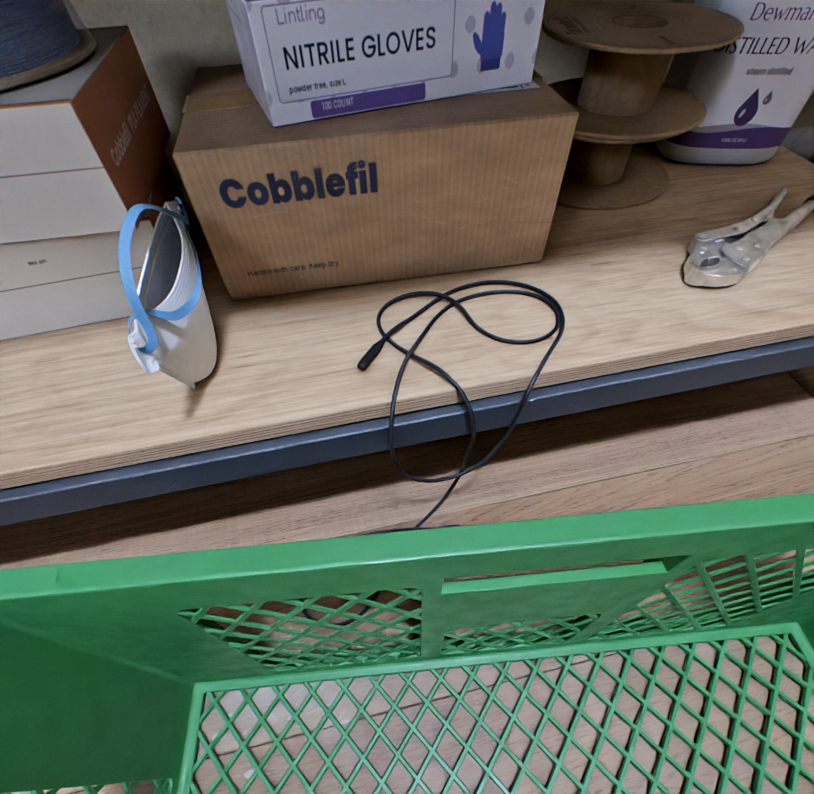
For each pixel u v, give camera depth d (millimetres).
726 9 446
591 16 444
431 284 424
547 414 385
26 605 193
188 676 357
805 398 557
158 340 273
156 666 317
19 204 314
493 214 390
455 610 263
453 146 341
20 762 208
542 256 434
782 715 364
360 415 346
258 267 394
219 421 333
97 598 194
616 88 444
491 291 408
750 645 389
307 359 369
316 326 393
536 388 369
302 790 346
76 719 245
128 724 289
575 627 339
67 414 342
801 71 466
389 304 403
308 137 324
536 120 336
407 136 330
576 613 296
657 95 491
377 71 331
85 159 299
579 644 391
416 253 408
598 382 371
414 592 228
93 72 308
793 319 379
